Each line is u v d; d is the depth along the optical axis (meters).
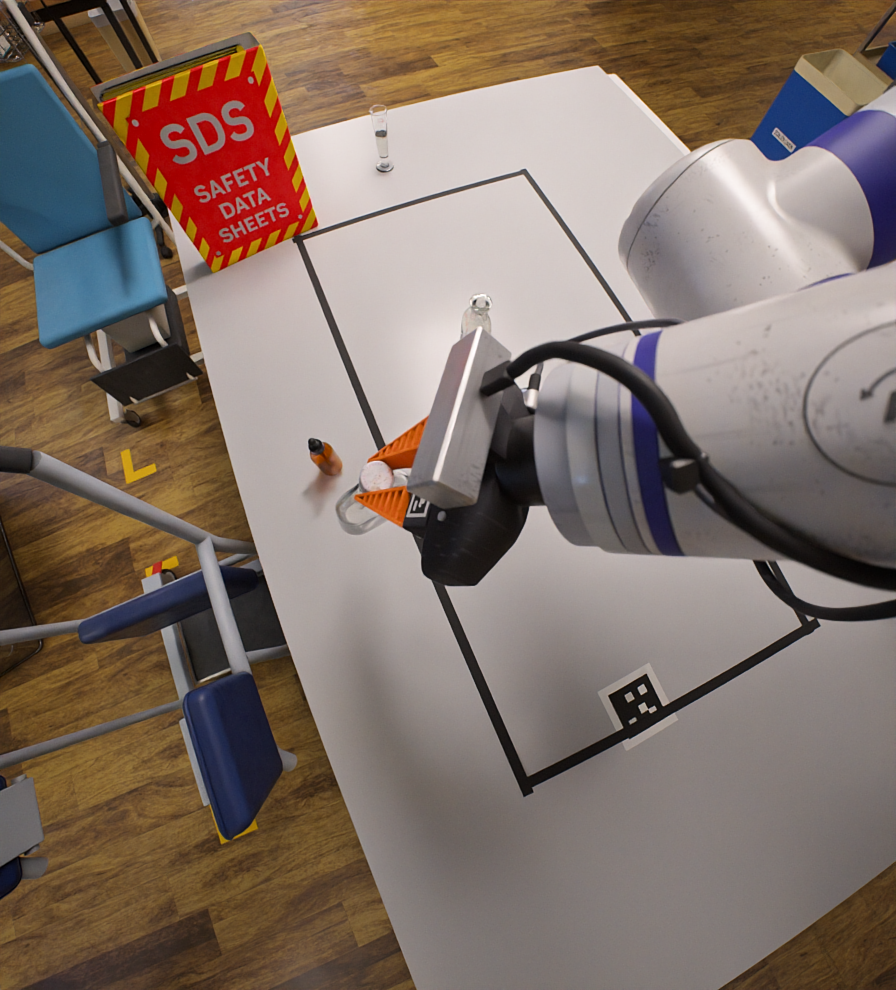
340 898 1.115
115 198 0.941
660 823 0.508
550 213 0.808
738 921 0.474
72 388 1.578
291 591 0.588
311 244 0.773
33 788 0.625
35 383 1.584
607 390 0.135
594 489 0.140
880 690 0.557
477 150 0.863
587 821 0.508
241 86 0.515
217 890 1.110
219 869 1.127
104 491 0.491
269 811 1.178
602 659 0.569
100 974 1.035
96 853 1.125
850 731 0.541
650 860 0.495
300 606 0.582
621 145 0.882
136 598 0.849
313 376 0.687
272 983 1.045
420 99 2.138
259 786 0.506
